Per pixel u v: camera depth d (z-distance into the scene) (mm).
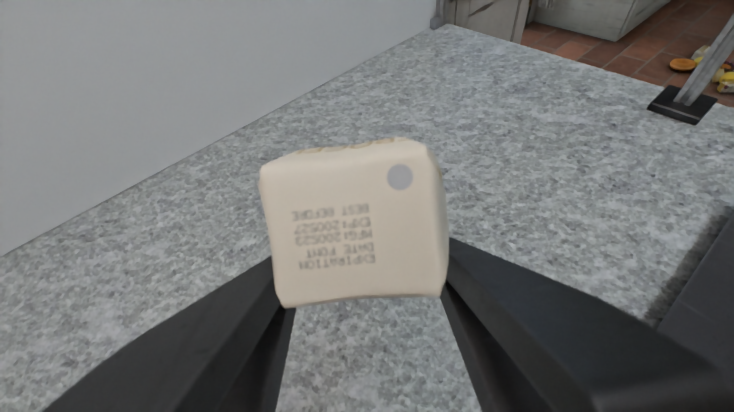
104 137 429
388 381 278
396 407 265
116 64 396
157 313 346
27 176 399
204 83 472
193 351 56
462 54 615
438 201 68
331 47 575
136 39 395
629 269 314
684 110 427
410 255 68
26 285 392
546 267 325
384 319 312
